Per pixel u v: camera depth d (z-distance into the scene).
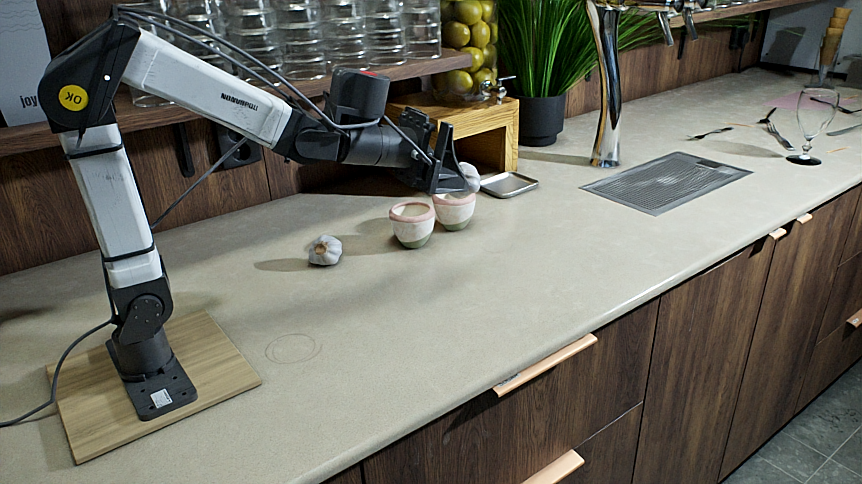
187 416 0.774
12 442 0.744
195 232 1.247
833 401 2.074
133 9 0.668
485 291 1.014
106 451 0.721
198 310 0.970
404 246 1.165
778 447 1.903
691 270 1.065
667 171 1.471
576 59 1.569
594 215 1.261
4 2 0.792
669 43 1.239
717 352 1.317
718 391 1.400
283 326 0.943
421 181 0.865
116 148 0.681
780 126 1.745
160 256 0.810
